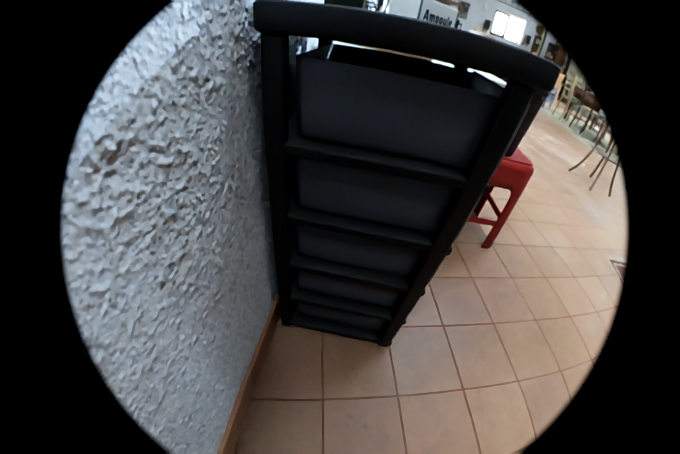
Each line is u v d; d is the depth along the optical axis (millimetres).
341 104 324
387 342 698
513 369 706
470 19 8058
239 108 302
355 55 493
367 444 535
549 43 7773
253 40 289
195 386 315
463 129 320
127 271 179
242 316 461
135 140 163
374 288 580
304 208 461
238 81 283
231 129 296
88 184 132
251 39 284
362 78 298
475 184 341
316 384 624
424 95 300
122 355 179
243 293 446
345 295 622
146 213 190
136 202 178
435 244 426
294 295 627
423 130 330
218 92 251
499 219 1005
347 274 530
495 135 292
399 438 551
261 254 504
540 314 871
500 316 848
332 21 235
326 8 228
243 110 313
